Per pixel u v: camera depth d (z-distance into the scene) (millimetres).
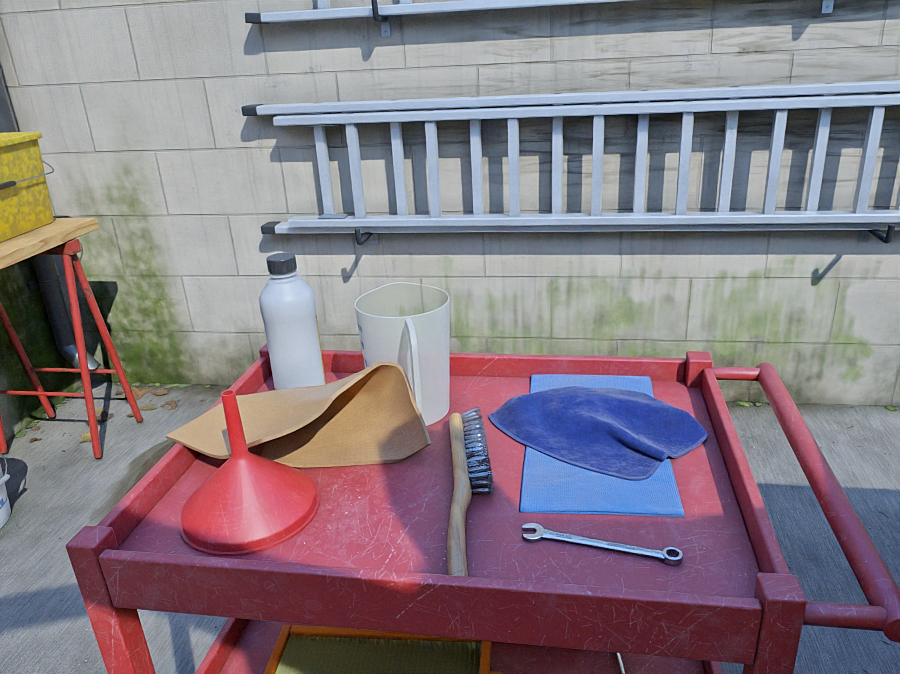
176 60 2295
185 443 793
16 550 1911
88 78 2366
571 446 799
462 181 2301
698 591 596
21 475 2252
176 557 623
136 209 2530
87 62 2345
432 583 580
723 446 778
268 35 2216
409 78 2200
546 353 2496
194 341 2712
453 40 2135
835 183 2123
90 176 2508
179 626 1631
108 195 2526
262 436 758
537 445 805
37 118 2452
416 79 2197
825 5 1944
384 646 900
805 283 2254
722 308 2330
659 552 634
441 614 591
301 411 766
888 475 2024
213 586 621
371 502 732
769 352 2364
